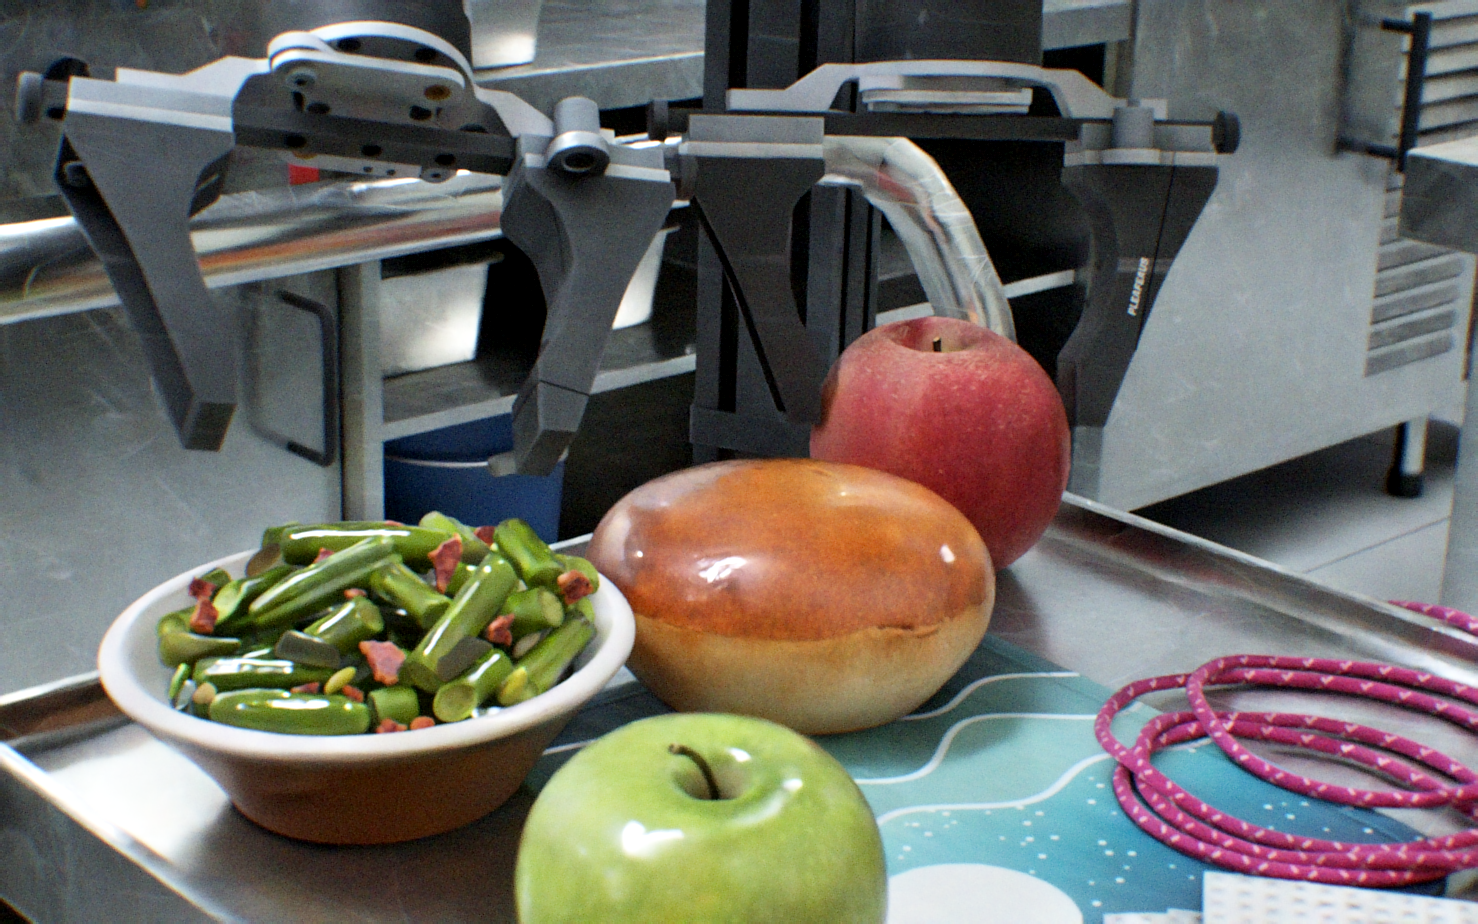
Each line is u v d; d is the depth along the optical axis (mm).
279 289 2095
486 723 563
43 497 1993
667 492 673
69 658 2048
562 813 489
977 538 672
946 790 625
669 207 675
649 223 670
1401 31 2985
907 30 734
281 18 660
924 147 2923
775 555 636
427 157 671
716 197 740
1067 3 2626
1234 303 2945
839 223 1036
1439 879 589
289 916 562
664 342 2465
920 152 845
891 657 635
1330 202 3027
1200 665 714
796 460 698
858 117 752
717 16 1025
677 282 2685
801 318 1059
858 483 678
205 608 596
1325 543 3278
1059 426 752
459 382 2318
